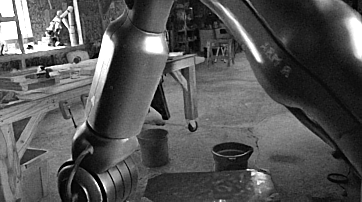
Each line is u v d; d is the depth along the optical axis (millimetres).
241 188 2090
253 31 187
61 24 7906
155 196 2073
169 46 11953
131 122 375
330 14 156
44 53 6215
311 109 165
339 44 153
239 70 8441
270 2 180
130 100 355
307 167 3057
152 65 340
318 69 158
